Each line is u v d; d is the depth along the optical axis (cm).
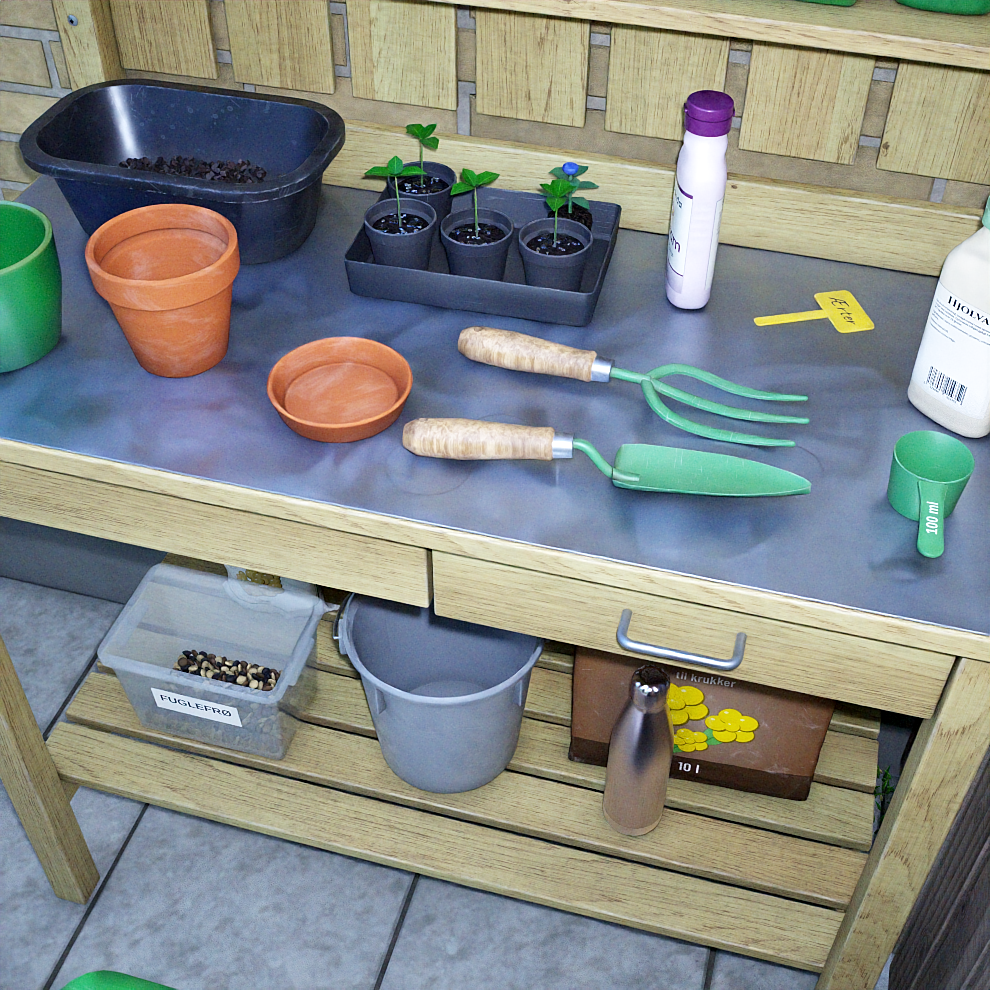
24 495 110.1
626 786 138.4
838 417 104.1
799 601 89.4
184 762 152.6
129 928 162.0
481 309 113.9
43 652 195.5
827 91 115.7
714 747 144.9
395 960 159.2
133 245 106.8
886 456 100.6
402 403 101.6
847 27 96.4
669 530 94.3
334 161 129.0
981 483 98.3
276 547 105.5
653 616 98.4
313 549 104.4
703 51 116.4
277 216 115.9
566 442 96.4
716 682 137.5
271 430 102.3
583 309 111.2
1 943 160.2
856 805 148.9
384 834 145.6
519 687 137.5
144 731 155.9
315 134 122.9
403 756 145.6
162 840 171.5
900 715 172.2
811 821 147.3
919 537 87.6
